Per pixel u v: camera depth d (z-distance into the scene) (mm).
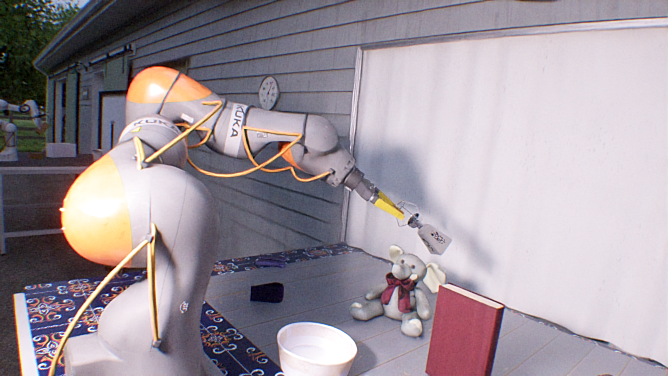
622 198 1106
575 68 1188
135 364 612
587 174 1181
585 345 1120
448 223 1551
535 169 1305
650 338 1050
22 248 3930
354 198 1939
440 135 1573
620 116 1106
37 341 883
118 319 623
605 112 1137
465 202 1505
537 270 1300
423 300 1190
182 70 3614
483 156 1456
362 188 1042
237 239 2985
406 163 1713
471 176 1486
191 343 673
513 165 1368
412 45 1636
